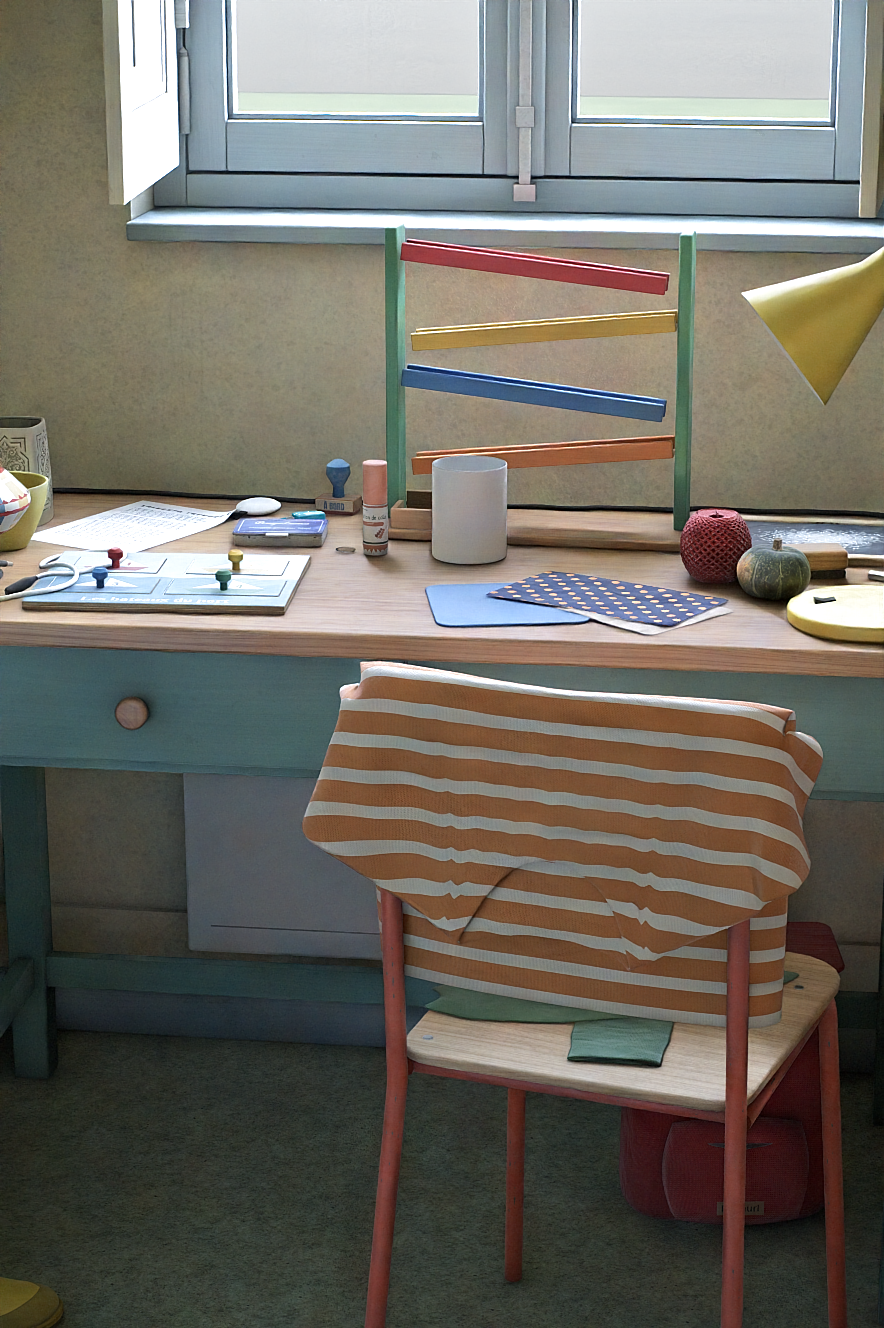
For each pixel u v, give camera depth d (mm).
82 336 3284
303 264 3225
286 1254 2966
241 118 3308
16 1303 2790
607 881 2295
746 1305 2861
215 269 3240
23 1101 3325
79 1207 3067
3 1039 3497
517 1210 2858
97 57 3187
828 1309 2767
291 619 2699
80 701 2736
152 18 3090
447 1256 2962
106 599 2736
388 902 2398
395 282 2970
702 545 2811
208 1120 3277
